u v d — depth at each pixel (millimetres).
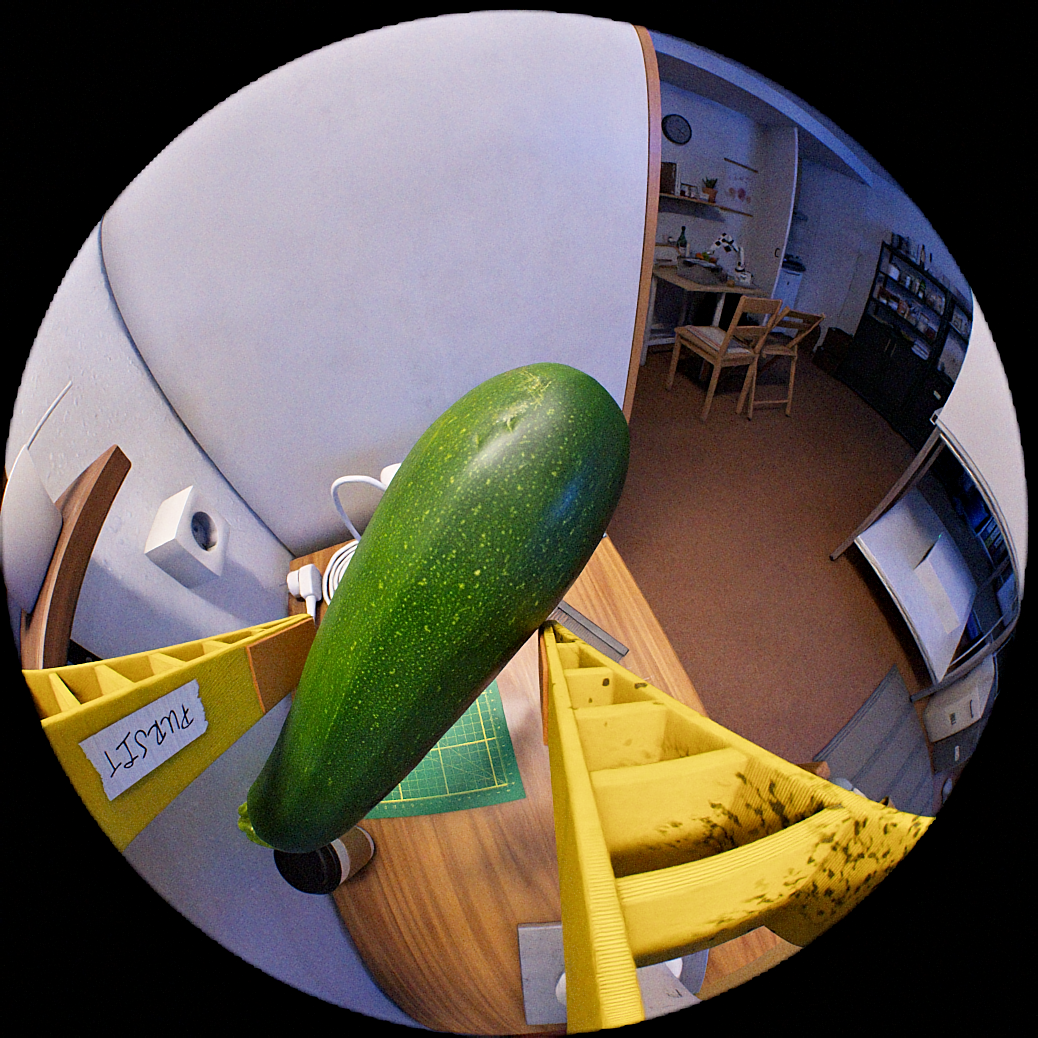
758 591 1234
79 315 87
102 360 139
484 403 67
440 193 214
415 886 215
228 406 284
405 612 63
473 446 63
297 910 146
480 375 382
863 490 1504
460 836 251
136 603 170
